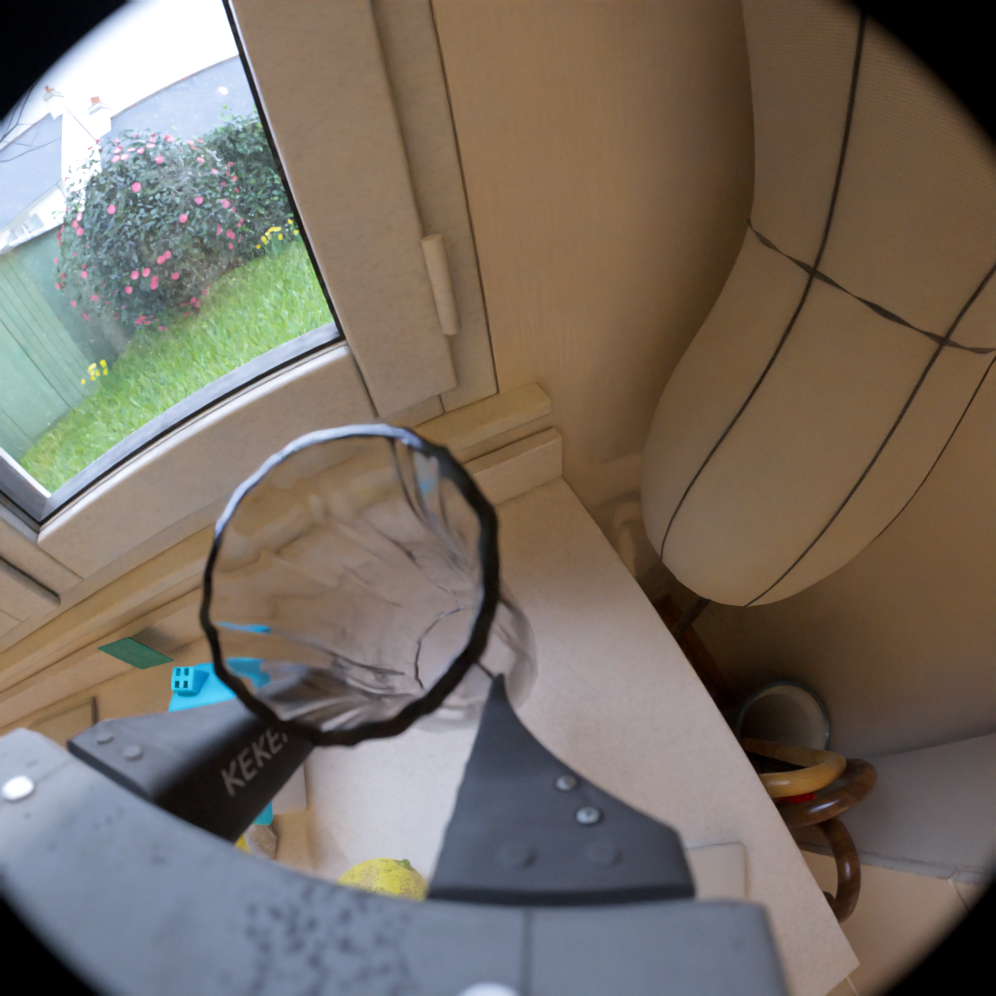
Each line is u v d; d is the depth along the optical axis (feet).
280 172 0.527
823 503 0.648
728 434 0.746
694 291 1.145
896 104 0.172
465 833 0.164
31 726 1.011
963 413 0.497
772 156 0.404
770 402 0.643
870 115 0.209
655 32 0.463
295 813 0.916
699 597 1.984
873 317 0.413
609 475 1.758
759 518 0.749
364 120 0.473
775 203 0.464
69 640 0.910
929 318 0.343
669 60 0.524
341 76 0.394
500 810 0.182
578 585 1.245
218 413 0.793
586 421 1.428
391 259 0.708
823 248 0.420
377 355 0.863
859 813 1.149
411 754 1.012
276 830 0.881
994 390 0.659
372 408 0.968
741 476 0.744
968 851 0.448
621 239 0.916
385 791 0.953
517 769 0.223
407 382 0.952
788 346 0.571
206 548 1.006
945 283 0.287
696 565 0.984
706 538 0.894
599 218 0.848
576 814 0.173
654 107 0.626
